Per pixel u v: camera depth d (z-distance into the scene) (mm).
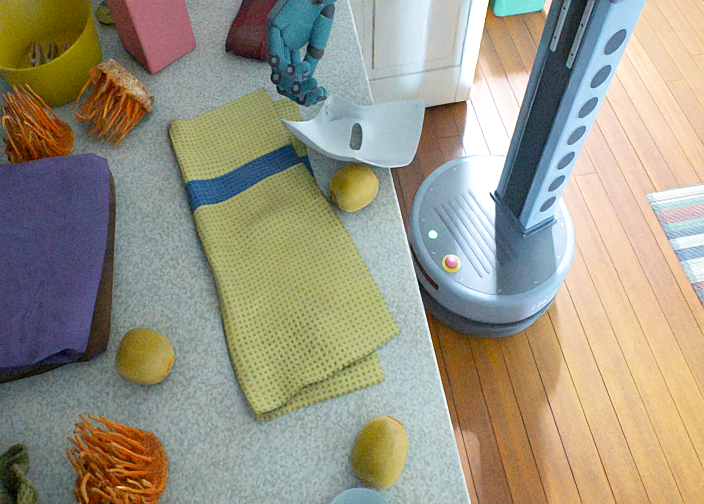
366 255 622
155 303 594
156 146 704
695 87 2047
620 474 1376
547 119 1208
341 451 517
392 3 1628
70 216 597
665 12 2263
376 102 1910
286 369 554
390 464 474
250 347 561
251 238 630
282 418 533
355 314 584
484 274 1404
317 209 650
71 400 542
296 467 511
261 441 522
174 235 637
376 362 559
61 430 528
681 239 1711
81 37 701
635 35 2192
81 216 597
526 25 2224
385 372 555
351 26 817
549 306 1518
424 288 1522
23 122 653
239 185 669
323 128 695
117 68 670
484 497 1352
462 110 1991
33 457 515
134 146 704
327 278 603
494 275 1403
